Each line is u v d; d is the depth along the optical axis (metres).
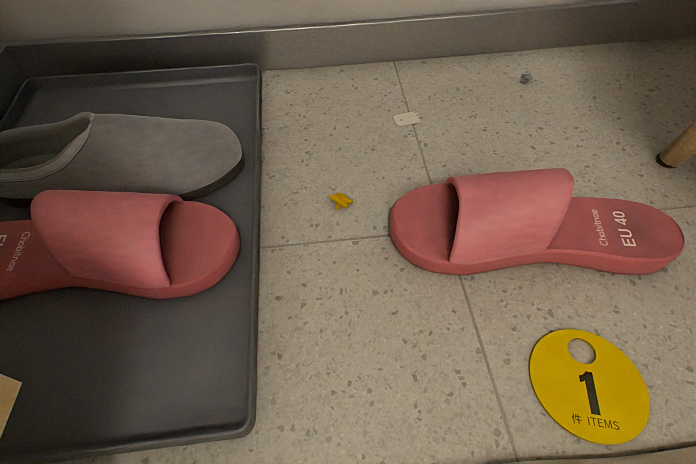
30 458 0.289
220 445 0.313
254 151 0.493
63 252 0.342
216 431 0.314
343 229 0.429
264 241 0.422
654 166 0.474
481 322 0.367
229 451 0.311
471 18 0.564
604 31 0.604
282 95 0.562
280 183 0.468
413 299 0.381
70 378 0.340
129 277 0.354
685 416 0.321
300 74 0.590
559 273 0.395
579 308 0.374
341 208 0.445
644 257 0.370
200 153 0.426
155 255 0.350
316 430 0.318
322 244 0.418
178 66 0.576
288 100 0.556
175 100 0.552
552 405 0.324
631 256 0.371
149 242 0.351
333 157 0.491
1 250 0.382
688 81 0.564
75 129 0.443
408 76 0.583
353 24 0.553
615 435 0.311
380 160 0.487
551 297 0.380
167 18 0.532
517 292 0.384
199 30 0.548
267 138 0.512
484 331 0.362
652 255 0.372
